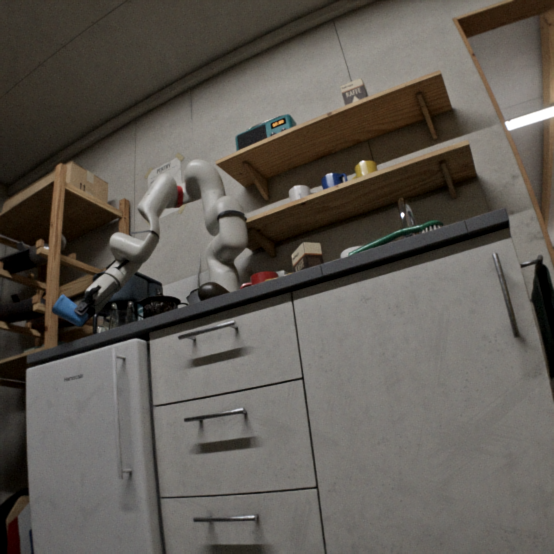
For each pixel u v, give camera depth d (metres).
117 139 2.598
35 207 2.165
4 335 2.690
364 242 1.701
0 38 1.921
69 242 2.569
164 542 1.135
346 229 1.749
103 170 2.584
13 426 2.448
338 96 1.935
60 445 1.313
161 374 1.248
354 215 1.748
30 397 1.433
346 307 1.046
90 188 2.236
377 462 0.926
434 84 1.530
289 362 1.079
